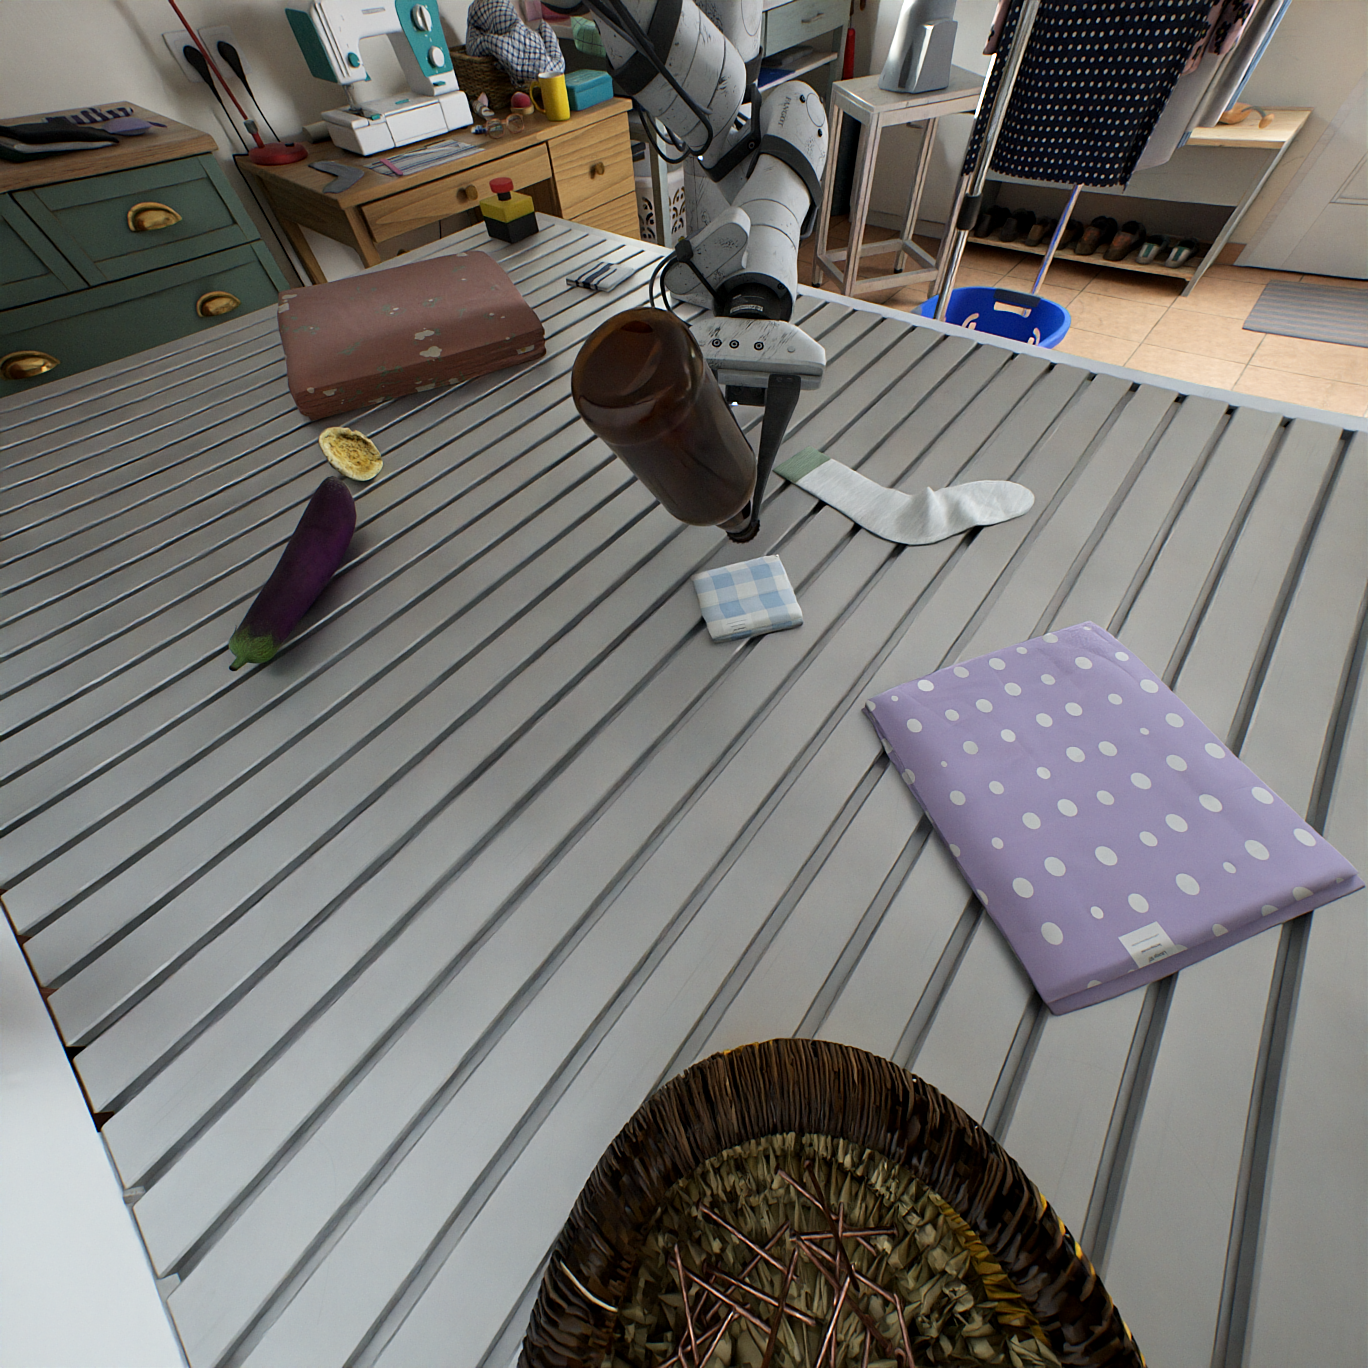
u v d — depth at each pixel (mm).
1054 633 473
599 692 475
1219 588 505
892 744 422
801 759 443
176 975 368
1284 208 2429
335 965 364
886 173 2959
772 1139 293
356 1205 309
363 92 1919
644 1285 268
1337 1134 300
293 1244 294
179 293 1480
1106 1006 331
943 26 1949
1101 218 2579
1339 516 546
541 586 550
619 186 2121
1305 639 469
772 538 572
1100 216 2577
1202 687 448
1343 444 623
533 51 1872
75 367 1414
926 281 2737
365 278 911
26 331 1341
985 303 1830
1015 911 353
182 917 388
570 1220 235
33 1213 276
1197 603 511
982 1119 305
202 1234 301
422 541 598
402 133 1743
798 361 491
